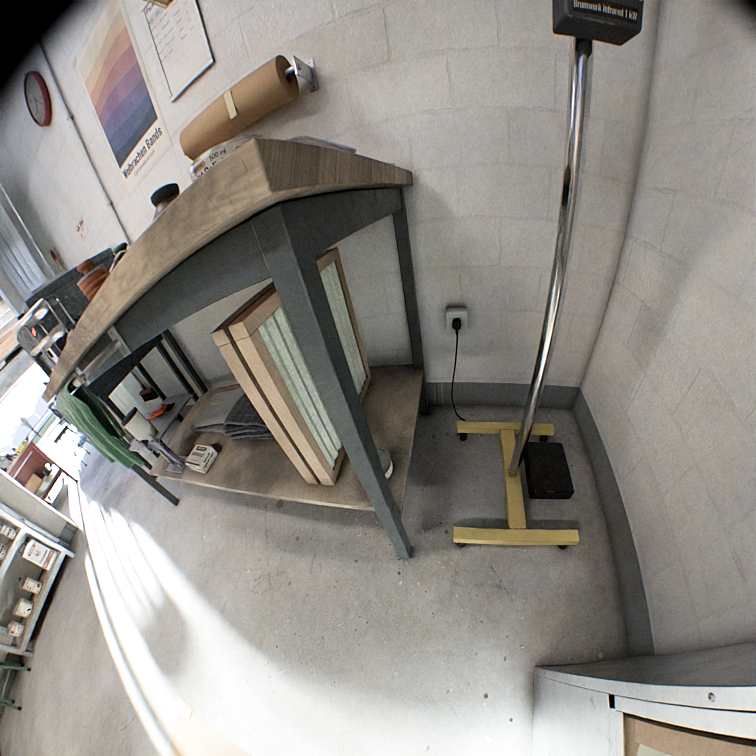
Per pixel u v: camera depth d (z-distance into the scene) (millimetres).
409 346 1015
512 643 614
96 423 271
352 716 546
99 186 364
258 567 856
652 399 520
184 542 957
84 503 1331
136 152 348
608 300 689
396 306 889
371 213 365
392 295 858
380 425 851
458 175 532
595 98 277
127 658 596
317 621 724
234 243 177
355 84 355
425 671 608
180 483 1213
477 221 625
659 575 450
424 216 638
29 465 1251
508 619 656
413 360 985
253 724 520
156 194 133
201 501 1099
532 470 795
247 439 924
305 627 714
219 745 461
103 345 273
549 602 658
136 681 544
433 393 1184
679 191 266
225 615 744
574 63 125
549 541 697
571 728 300
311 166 143
